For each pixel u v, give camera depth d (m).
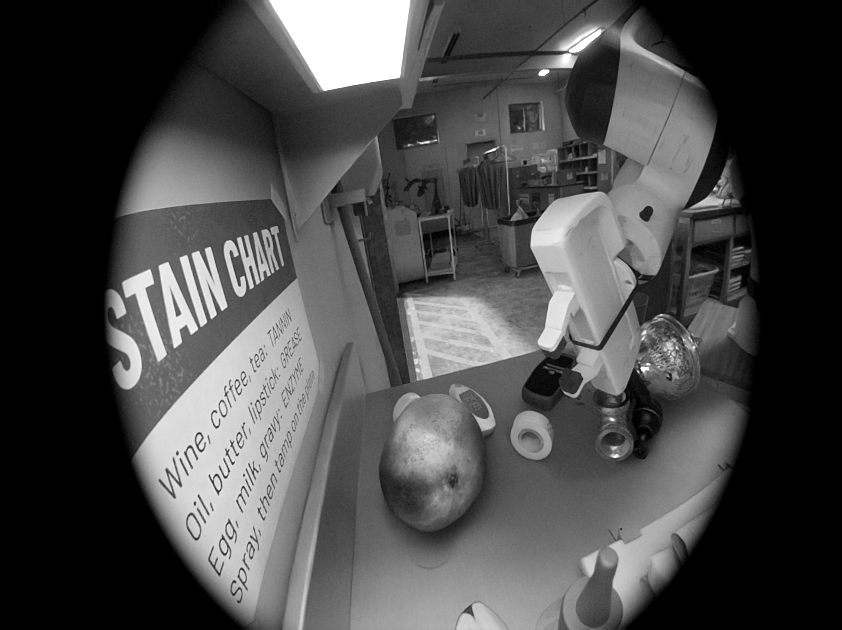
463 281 4.363
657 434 0.372
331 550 0.247
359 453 0.436
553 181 5.742
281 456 0.244
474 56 4.490
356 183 0.720
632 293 0.276
